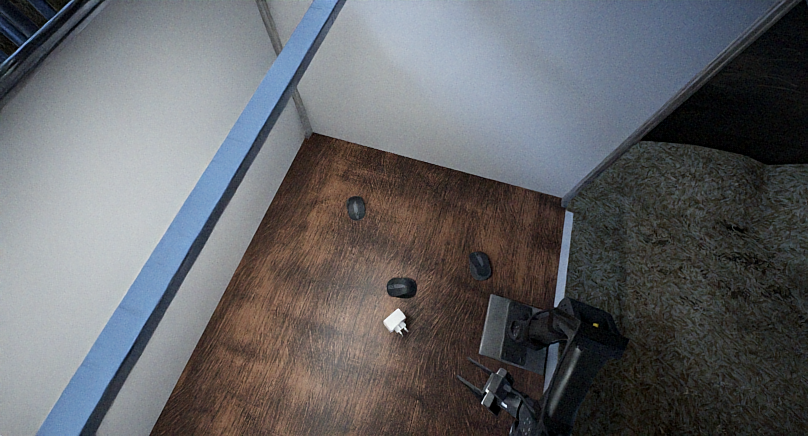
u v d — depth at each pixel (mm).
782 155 1887
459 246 1129
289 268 1107
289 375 975
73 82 502
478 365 809
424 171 1252
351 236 1150
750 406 1552
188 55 686
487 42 750
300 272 1101
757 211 1916
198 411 941
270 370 981
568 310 636
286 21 878
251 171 1029
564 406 599
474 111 953
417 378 966
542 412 600
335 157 1285
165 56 636
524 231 1147
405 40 814
